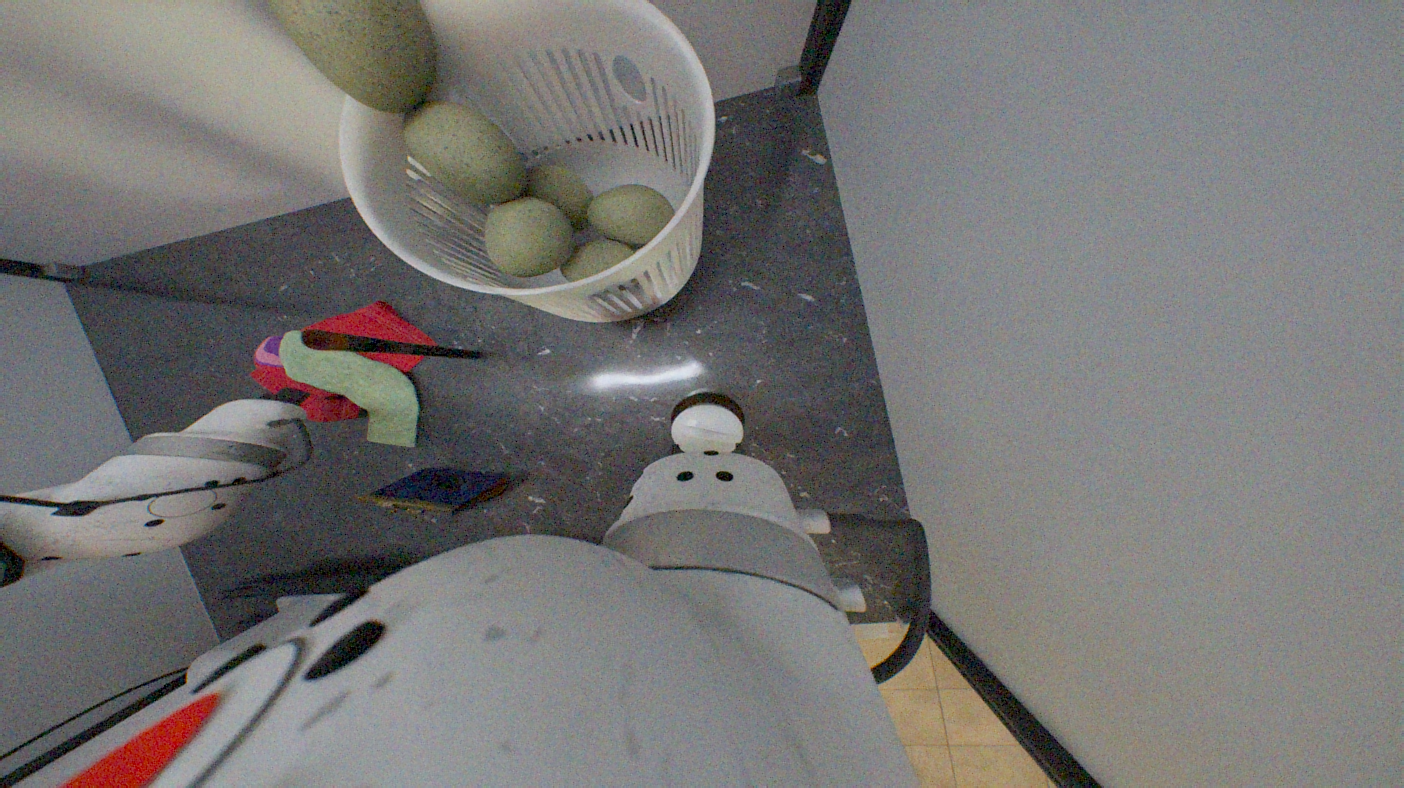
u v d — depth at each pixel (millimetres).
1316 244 79
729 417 176
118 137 235
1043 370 150
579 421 332
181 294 364
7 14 165
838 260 288
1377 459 78
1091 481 143
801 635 54
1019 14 124
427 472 334
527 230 197
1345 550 86
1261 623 104
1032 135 130
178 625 393
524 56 177
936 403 229
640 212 227
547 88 197
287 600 360
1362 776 93
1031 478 171
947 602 283
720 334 306
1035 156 131
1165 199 100
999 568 211
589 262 239
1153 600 132
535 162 250
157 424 389
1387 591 82
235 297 357
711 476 114
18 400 337
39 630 318
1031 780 1071
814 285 292
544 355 327
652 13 140
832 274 290
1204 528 111
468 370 338
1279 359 88
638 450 329
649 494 112
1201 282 98
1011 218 147
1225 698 118
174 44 187
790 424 309
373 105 143
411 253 169
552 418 334
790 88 267
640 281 193
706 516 79
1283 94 78
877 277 259
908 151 195
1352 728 92
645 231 240
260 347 334
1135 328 115
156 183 278
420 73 142
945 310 199
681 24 217
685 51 141
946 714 1076
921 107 178
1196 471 110
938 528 267
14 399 335
